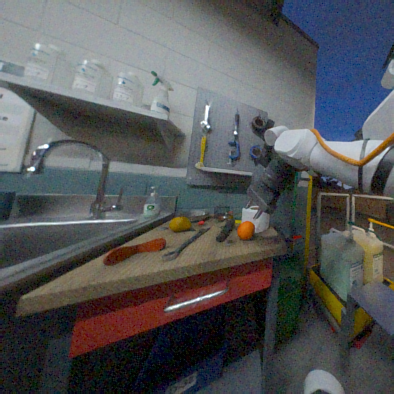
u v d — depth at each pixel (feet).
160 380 1.331
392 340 2.438
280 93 3.431
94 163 1.816
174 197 2.202
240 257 1.103
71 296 0.672
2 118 1.479
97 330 0.751
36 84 1.267
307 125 3.869
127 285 0.772
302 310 2.924
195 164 2.253
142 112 1.636
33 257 1.301
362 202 26.356
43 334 0.771
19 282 0.652
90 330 0.739
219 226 1.790
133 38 2.065
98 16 1.894
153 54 2.179
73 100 1.428
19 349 0.686
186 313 0.959
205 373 1.385
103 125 1.872
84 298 0.692
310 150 0.641
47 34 1.667
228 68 2.785
